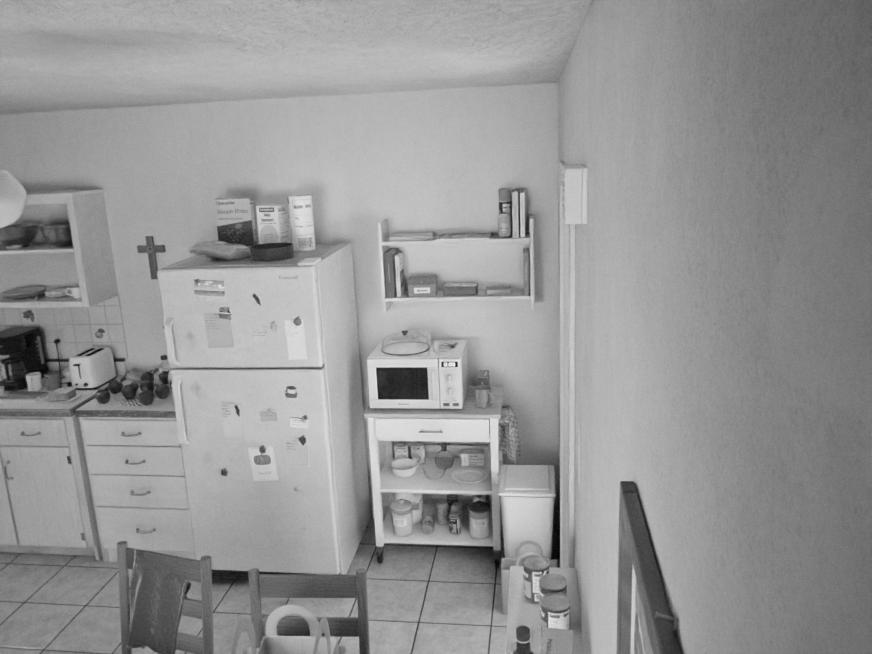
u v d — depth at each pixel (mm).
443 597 3741
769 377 353
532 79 3495
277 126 4049
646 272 752
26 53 1780
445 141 3946
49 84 2620
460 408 3827
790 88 320
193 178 4187
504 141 3905
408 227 4088
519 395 4239
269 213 3848
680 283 573
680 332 574
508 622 2063
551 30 1832
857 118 253
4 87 2633
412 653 3344
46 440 4031
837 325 272
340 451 3828
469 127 3912
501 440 4052
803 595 309
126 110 4143
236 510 3767
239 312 3498
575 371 2246
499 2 1386
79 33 1530
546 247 4011
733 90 412
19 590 3964
